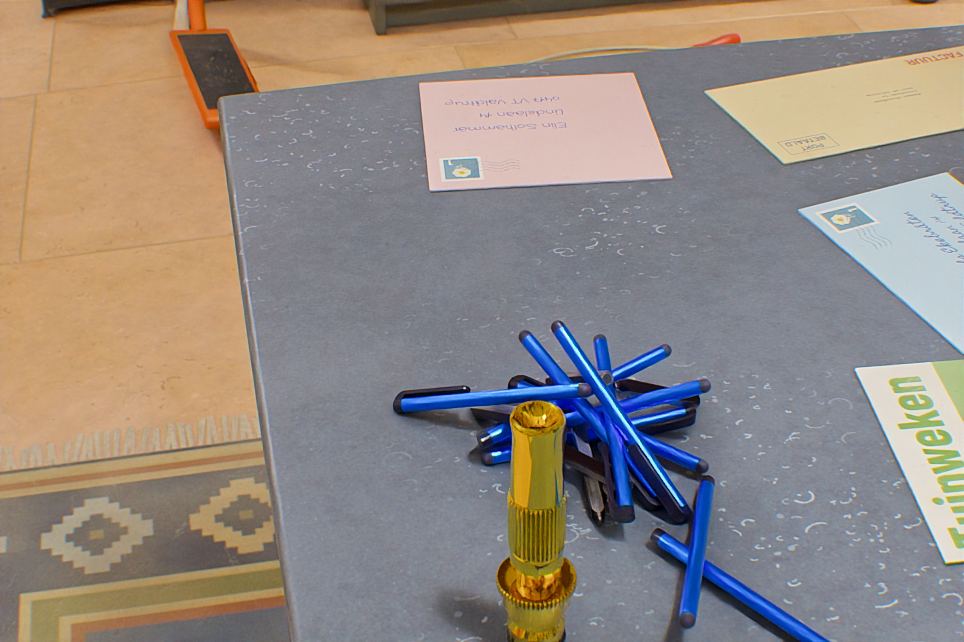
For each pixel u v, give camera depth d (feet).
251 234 3.020
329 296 2.834
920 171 3.172
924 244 2.925
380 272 2.896
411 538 2.299
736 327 2.725
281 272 2.905
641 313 2.767
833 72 3.547
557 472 1.915
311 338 2.727
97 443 6.563
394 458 2.453
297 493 2.388
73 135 8.919
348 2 10.394
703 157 3.233
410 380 2.620
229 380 6.923
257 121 3.414
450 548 2.280
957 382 2.565
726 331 2.715
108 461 6.442
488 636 2.131
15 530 6.092
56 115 9.142
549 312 2.776
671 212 3.051
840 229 2.975
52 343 7.190
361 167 3.228
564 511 1.965
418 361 2.664
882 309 2.760
